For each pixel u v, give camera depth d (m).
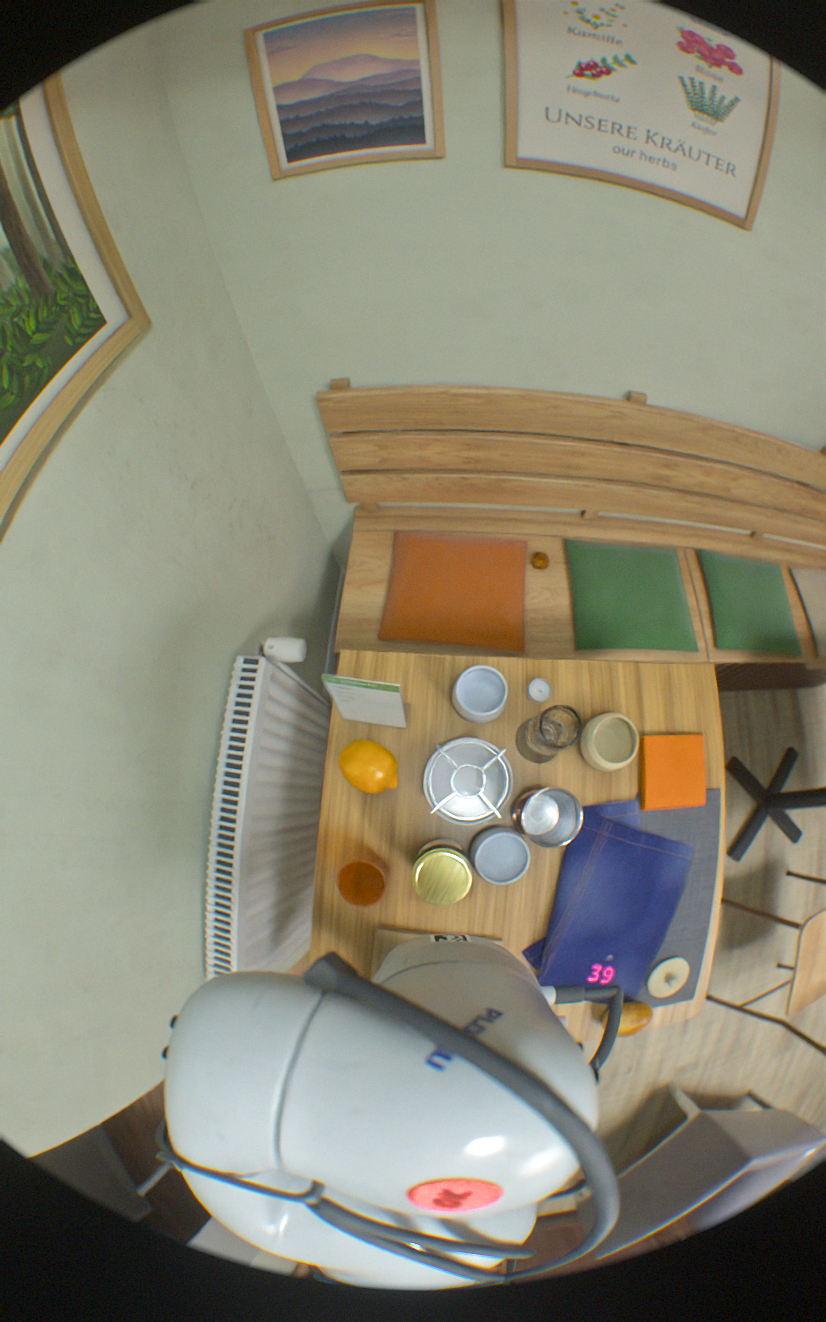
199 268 0.436
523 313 0.597
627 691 0.647
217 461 0.644
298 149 0.292
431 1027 0.063
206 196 0.341
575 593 1.025
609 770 0.558
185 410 0.523
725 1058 0.663
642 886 0.507
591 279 0.505
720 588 0.992
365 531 1.158
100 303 0.273
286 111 0.217
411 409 0.789
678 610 0.971
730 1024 0.753
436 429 0.893
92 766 0.375
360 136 0.282
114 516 0.414
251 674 0.693
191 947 0.493
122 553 0.438
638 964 0.452
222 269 0.492
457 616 0.994
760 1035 0.672
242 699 0.675
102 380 0.336
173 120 0.167
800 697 1.295
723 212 0.290
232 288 0.535
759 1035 0.674
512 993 0.091
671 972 0.423
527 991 0.096
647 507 1.002
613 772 0.596
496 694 0.646
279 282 0.539
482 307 0.595
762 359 0.542
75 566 0.356
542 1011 0.081
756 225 0.285
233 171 0.309
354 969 0.093
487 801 0.537
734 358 0.568
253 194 0.361
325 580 1.343
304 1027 0.065
